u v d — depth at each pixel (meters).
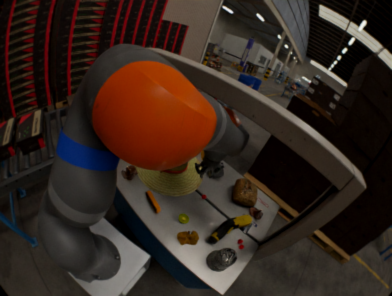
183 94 0.144
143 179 0.738
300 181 1.563
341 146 1.139
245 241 0.621
